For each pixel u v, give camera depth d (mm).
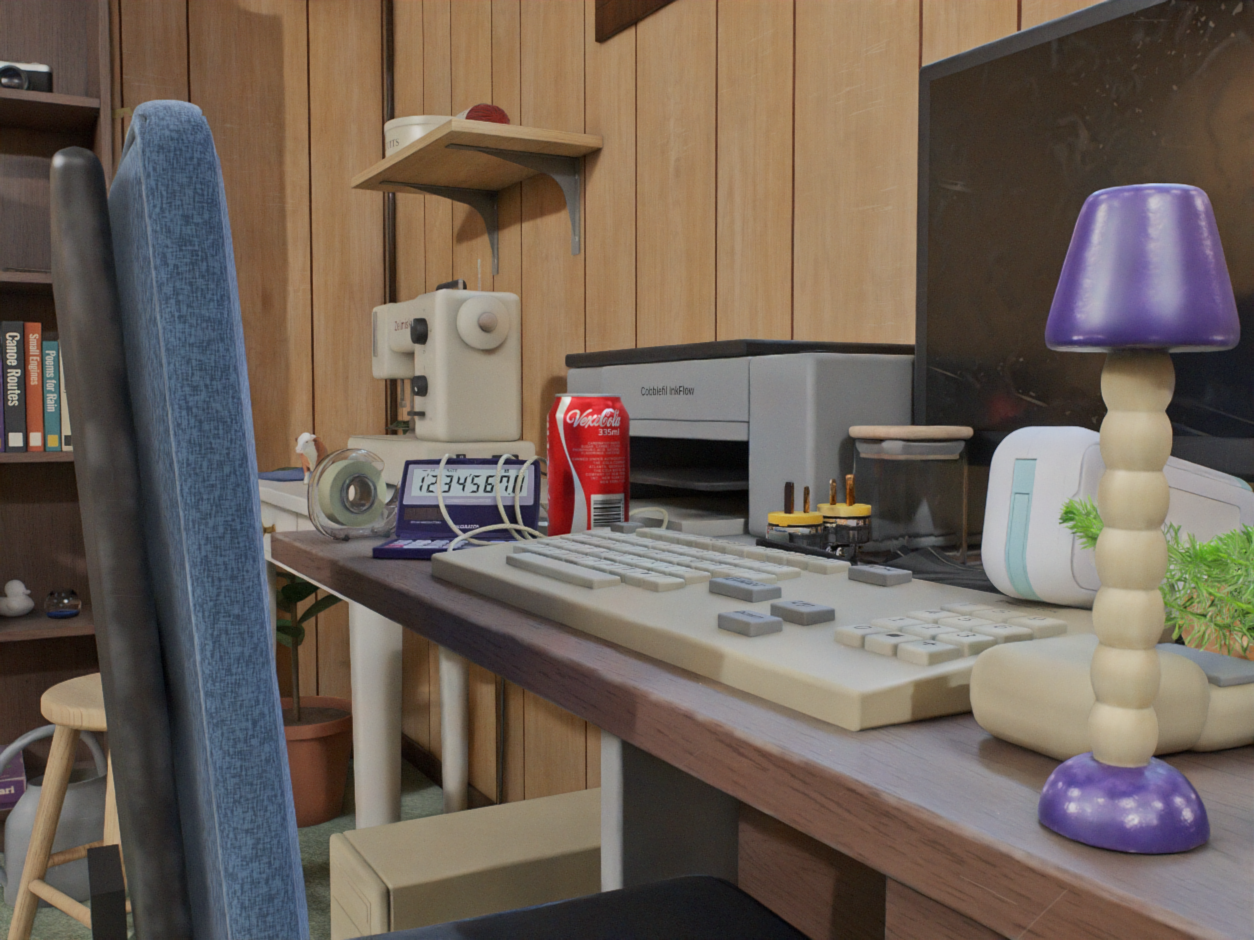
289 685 2846
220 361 437
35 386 2325
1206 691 380
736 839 1232
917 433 787
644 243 1835
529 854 1287
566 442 877
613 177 1917
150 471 461
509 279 2298
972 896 317
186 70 2671
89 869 627
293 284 2806
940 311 855
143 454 468
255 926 452
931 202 860
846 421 862
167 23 2647
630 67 1859
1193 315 286
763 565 638
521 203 2242
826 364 851
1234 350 657
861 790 356
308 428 2839
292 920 460
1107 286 293
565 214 2075
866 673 434
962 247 835
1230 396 660
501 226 2326
